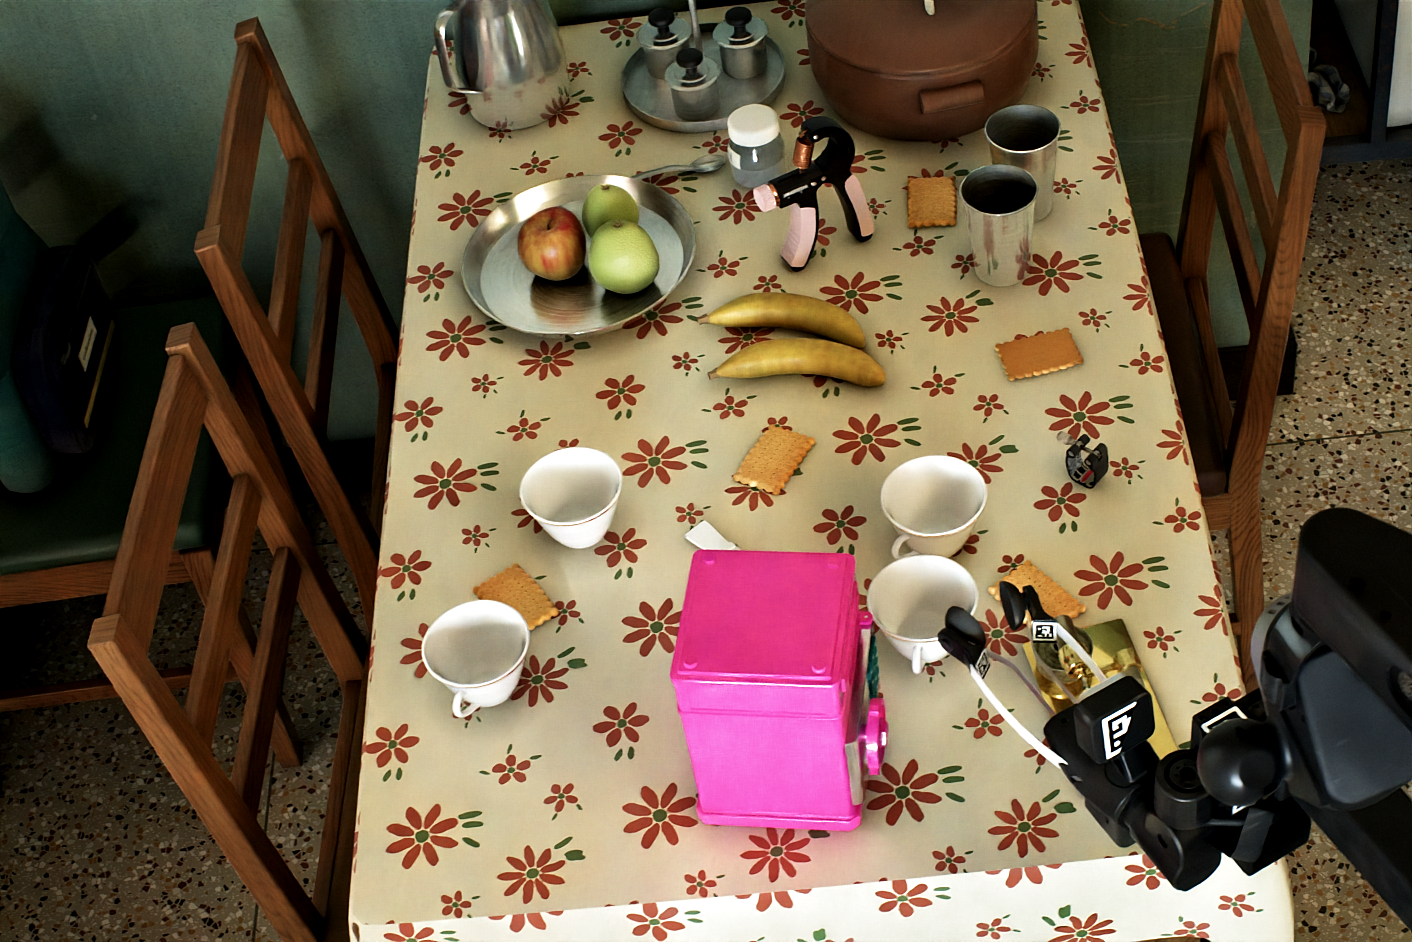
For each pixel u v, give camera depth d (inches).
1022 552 77.75
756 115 91.31
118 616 71.66
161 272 113.58
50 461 101.64
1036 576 76.59
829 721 66.75
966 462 77.47
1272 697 46.35
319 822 110.50
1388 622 42.16
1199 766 47.57
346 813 88.03
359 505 96.12
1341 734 45.92
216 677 79.52
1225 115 97.82
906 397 83.52
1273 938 71.38
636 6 102.54
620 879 70.70
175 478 78.41
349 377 119.51
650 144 95.60
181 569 102.29
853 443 82.27
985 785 71.38
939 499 78.62
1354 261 128.33
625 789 73.06
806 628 66.87
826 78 93.21
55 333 98.28
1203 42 104.69
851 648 68.41
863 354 83.61
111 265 113.11
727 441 83.14
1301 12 103.44
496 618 76.10
